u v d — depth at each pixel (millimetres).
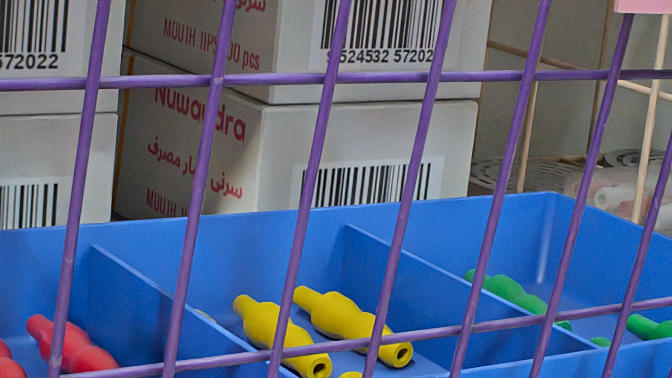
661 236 570
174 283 529
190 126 610
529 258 618
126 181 658
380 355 512
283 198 581
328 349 349
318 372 493
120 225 513
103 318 502
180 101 616
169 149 625
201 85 302
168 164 627
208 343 446
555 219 616
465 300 509
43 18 509
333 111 582
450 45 611
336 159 589
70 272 300
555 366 430
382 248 545
